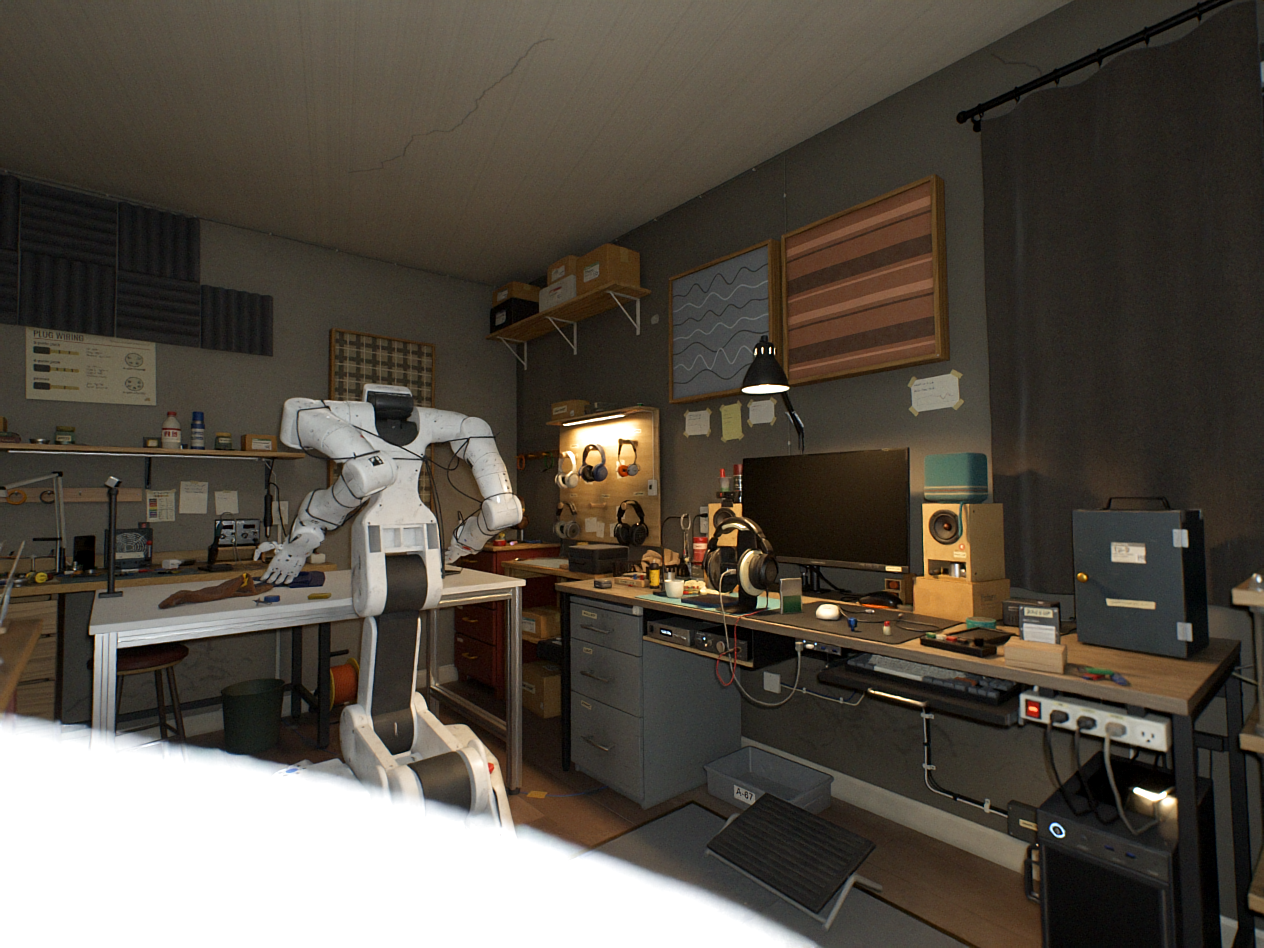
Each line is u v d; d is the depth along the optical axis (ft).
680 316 9.236
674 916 5.293
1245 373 4.637
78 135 7.662
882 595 6.234
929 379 6.614
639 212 9.808
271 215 9.820
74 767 0.382
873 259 6.908
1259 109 4.644
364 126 7.497
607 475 10.671
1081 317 5.490
